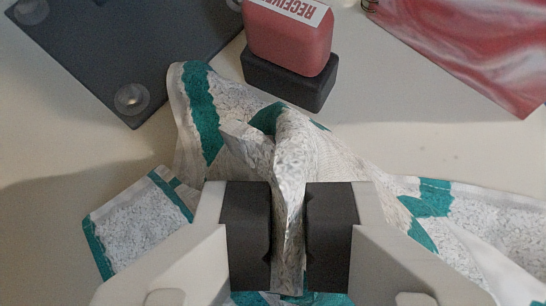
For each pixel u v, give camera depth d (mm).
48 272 246
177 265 76
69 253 248
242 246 89
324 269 91
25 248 251
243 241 88
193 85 249
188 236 82
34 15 294
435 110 262
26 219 256
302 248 101
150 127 271
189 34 286
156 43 285
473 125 257
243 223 86
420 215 221
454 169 250
